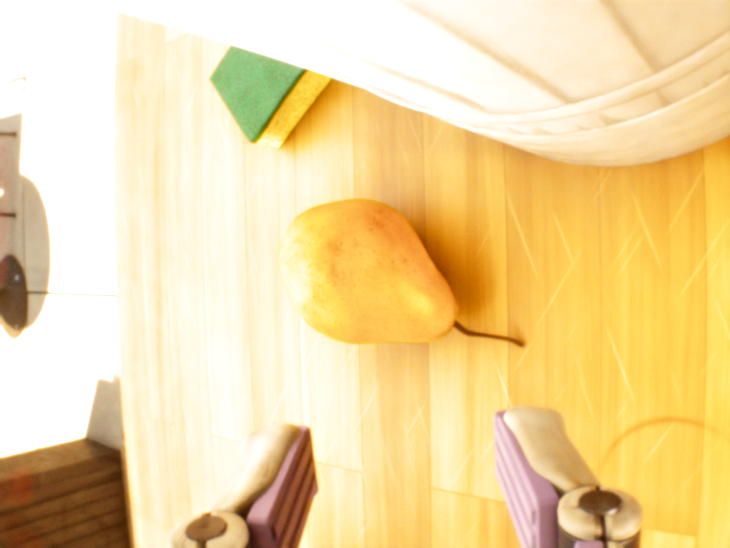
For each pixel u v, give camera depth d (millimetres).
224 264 378
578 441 250
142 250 432
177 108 402
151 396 433
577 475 90
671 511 227
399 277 252
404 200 298
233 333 375
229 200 373
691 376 223
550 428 108
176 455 419
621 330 239
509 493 107
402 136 297
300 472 108
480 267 275
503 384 270
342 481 328
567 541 79
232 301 375
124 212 445
